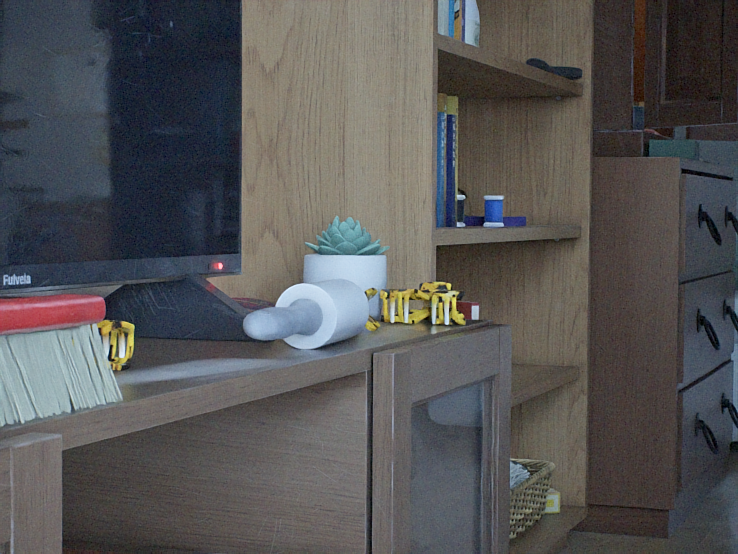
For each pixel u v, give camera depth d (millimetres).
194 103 1311
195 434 1299
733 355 3346
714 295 2835
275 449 1274
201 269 1333
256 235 1774
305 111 1747
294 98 1751
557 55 2439
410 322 1506
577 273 2441
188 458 1302
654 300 2519
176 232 1286
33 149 1084
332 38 1732
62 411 830
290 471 1270
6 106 1052
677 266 2504
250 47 1767
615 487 2553
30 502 752
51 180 1107
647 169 2514
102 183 1173
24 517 747
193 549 1304
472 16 2242
